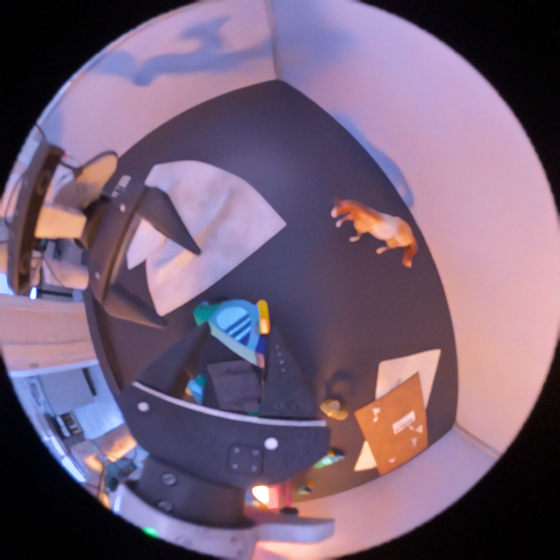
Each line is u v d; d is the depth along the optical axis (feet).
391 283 1.337
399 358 1.247
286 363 0.385
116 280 0.502
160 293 1.471
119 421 3.571
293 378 0.346
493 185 0.401
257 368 1.338
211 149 1.657
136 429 0.185
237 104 1.774
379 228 1.035
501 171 0.280
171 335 1.424
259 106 1.726
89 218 0.375
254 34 0.788
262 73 1.676
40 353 0.804
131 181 1.741
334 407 1.203
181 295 1.451
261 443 0.215
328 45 0.640
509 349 0.428
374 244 1.388
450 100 0.306
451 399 1.075
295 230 1.452
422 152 0.876
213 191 1.555
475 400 0.736
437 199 0.993
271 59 1.395
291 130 1.611
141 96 1.146
